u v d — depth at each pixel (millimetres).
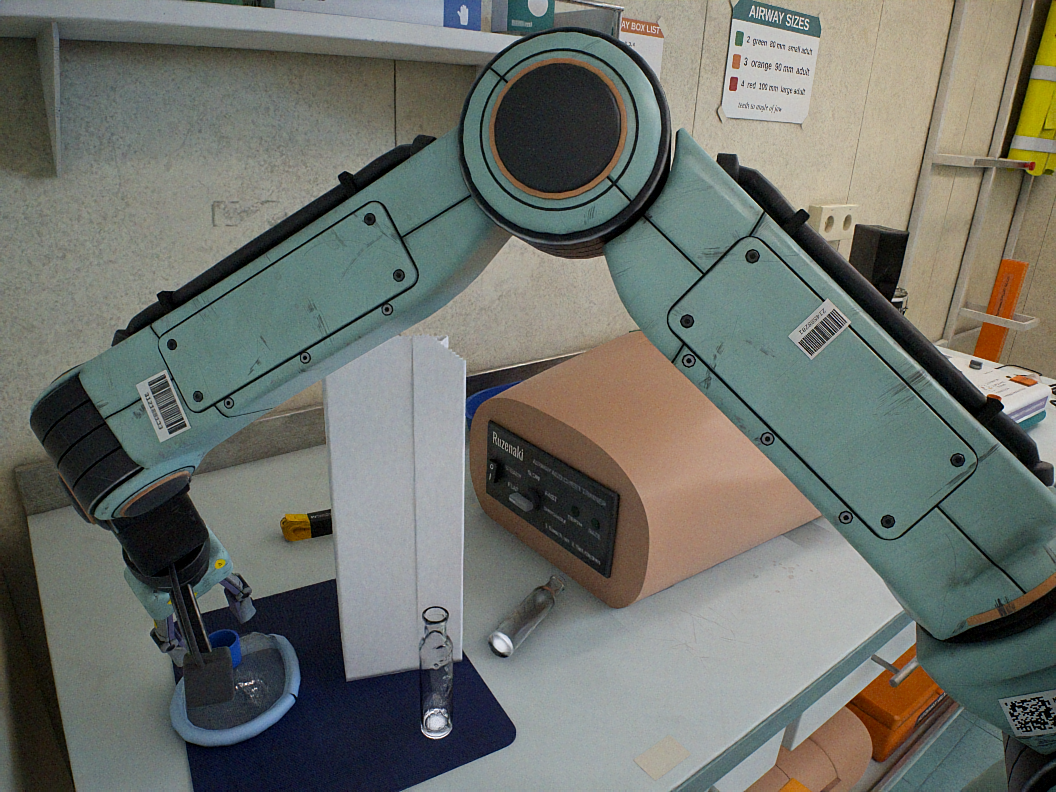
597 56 206
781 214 217
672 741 555
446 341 571
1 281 724
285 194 881
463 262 238
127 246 790
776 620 700
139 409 262
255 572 731
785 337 213
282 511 844
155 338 258
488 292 1126
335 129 891
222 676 351
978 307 2350
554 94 205
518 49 212
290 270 245
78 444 263
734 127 1353
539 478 748
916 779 1462
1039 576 198
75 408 265
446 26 751
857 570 785
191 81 773
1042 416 1195
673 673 626
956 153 1977
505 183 215
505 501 809
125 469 264
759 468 717
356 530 543
